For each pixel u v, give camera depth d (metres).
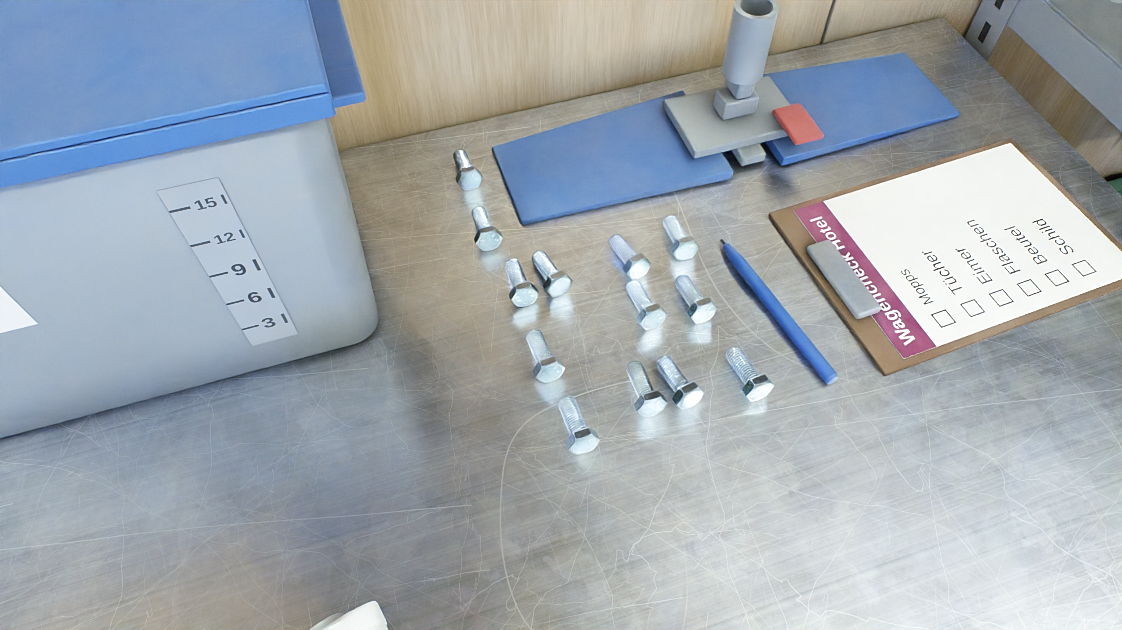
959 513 0.495
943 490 0.504
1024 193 0.644
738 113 0.659
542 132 0.683
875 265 0.602
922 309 0.579
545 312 0.584
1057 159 0.672
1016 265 0.602
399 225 0.633
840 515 0.495
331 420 0.534
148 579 0.474
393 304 0.588
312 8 0.458
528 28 0.651
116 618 0.461
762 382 0.527
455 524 0.492
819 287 0.596
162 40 0.395
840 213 0.632
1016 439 0.524
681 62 0.732
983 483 0.507
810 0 0.722
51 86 0.375
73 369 0.490
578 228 0.630
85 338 0.471
